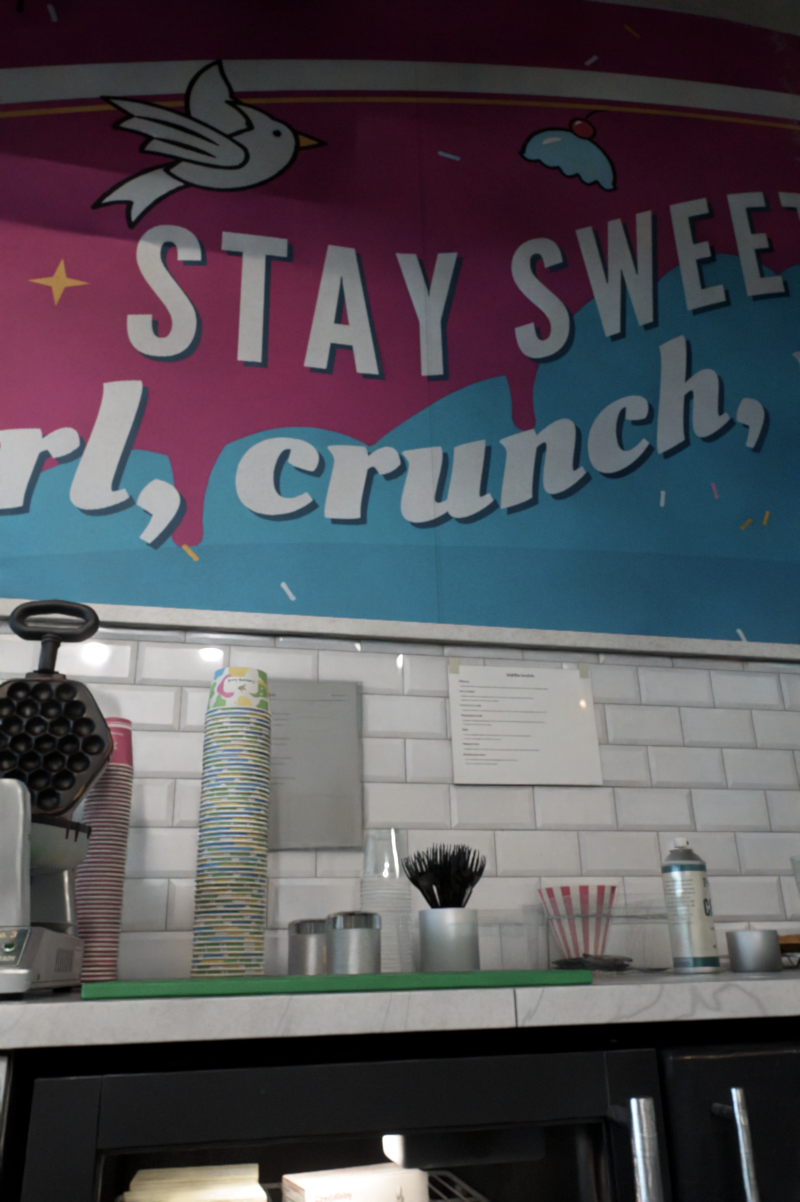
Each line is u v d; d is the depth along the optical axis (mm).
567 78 2523
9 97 2066
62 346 1861
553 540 1955
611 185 2404
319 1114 731
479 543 1911
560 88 2501
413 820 1547
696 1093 803
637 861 1609
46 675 1265
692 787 1689
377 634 1635
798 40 2837
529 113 2436
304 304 2037
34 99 2079
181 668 1553
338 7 2421
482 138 2360
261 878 1206
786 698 1805
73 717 1249
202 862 1203
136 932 1391
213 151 2142
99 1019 696
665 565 1996
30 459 1755
